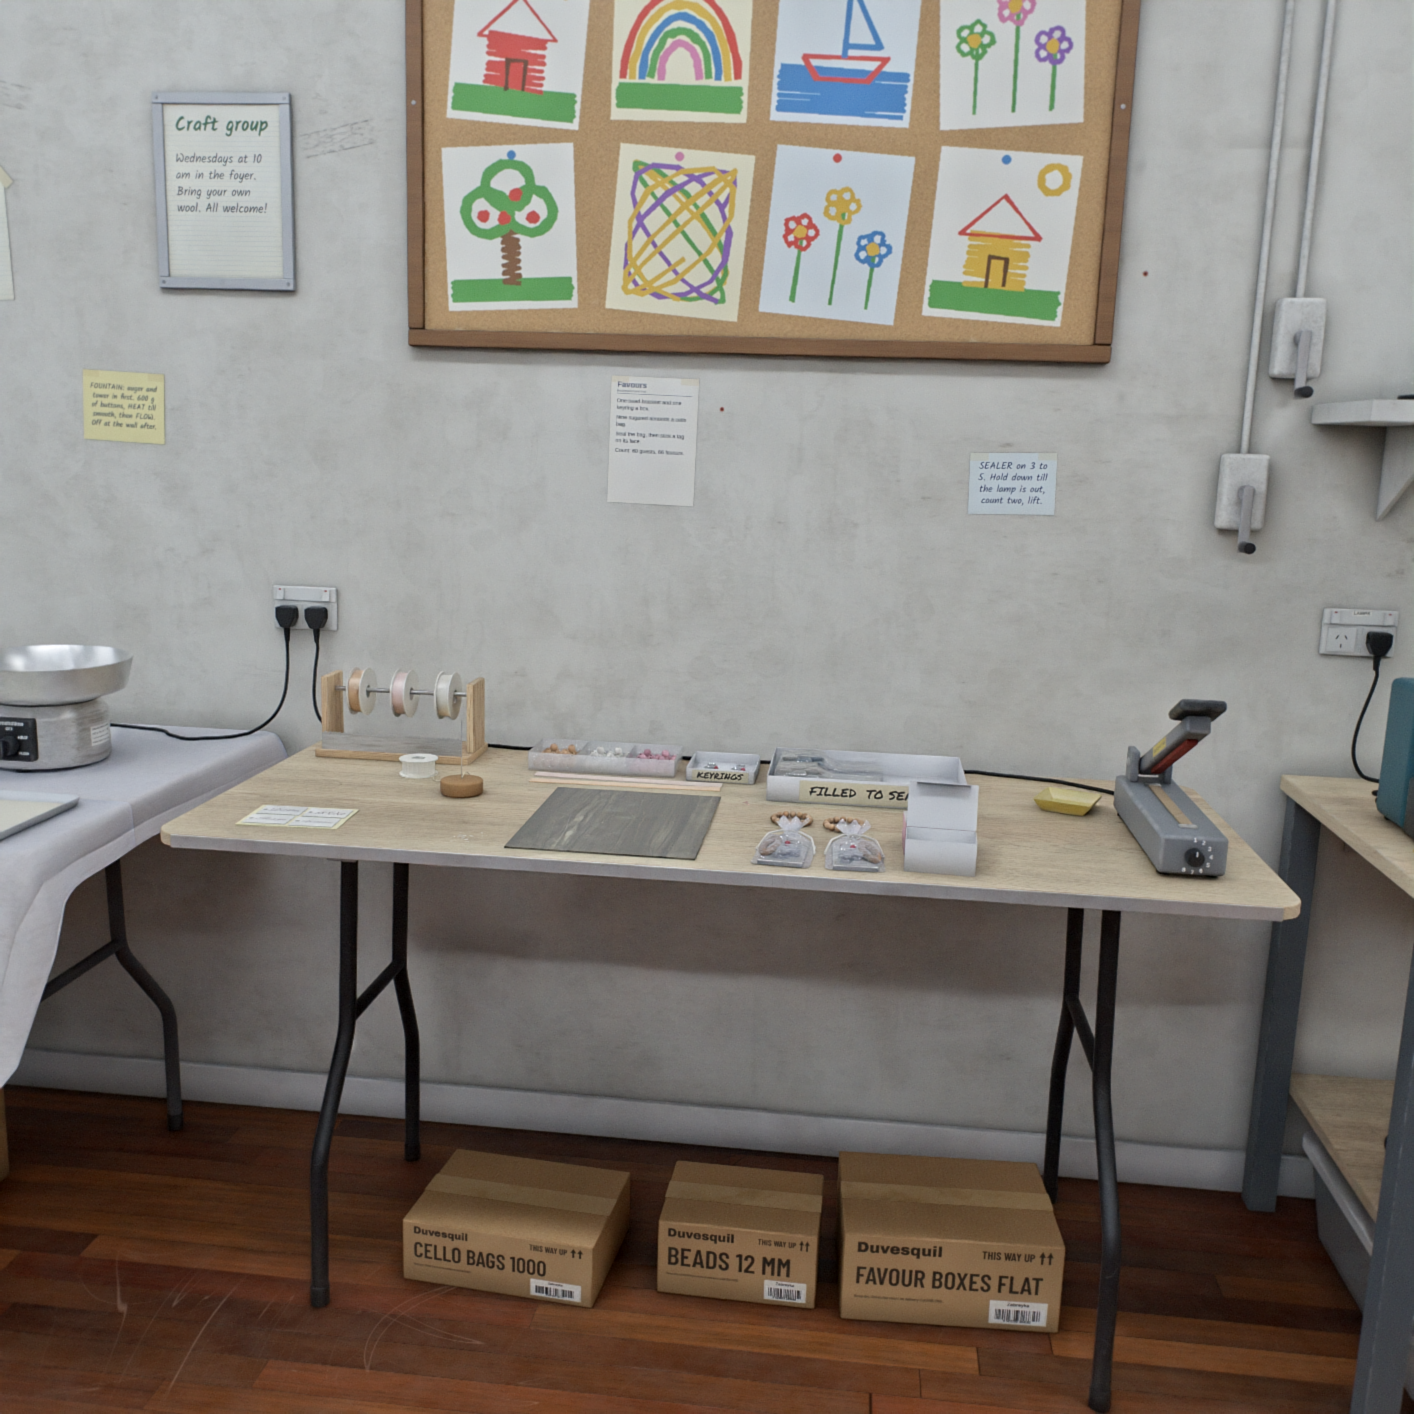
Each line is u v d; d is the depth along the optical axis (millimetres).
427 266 2277
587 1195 2146
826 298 2212
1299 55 2080
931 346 2198
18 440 2427
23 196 2346
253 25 2250
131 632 2468
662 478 2307
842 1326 2004
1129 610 2259
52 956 1708
